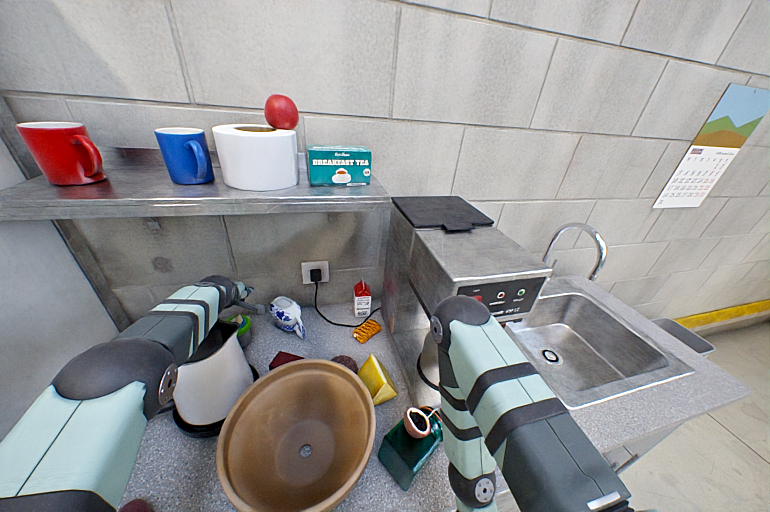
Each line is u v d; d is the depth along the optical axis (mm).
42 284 543
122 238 683
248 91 600
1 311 469
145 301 786
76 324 614
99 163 474
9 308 481
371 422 525
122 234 678
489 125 797
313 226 809
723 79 947
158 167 614
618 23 746
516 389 284
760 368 2089
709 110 1004
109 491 210
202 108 596
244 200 507
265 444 560
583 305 1167
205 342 536
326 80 629
